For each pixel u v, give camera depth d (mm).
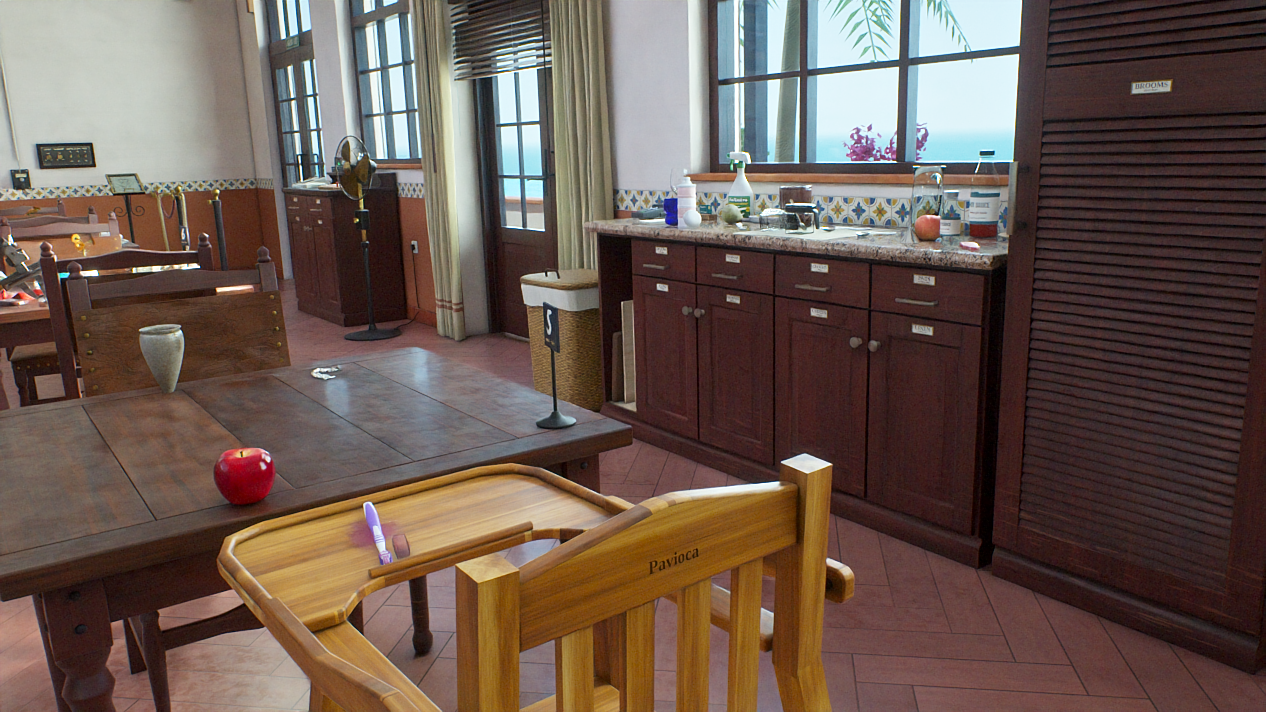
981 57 3171
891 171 3495
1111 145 2234
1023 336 2485
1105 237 2275
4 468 1483
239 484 1266
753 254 3266
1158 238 2179
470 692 664
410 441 1555
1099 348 2327
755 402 3381
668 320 3715
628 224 3842
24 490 1380
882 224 3423
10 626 2568
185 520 1245
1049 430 2468
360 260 6860
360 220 6289
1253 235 2016
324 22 7635
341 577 1019
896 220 3370
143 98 9194
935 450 2771
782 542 829
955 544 2772
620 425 1607
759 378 3349
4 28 8473
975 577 2675
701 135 4249
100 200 9118
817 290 2992
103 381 2165
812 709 891
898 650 2308
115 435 1642
